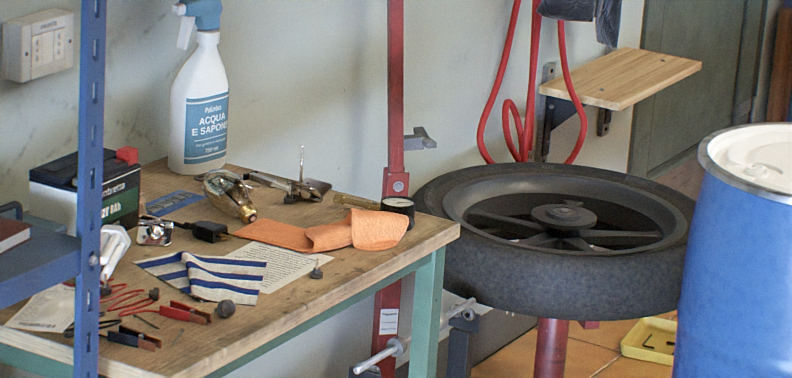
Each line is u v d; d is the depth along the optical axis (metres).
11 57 3.042
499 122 4.509
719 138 3.763
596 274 3.830
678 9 5.287
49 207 3.016
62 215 3.008
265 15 3.630
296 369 3.980
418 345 3.294
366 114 4.006
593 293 3.833
